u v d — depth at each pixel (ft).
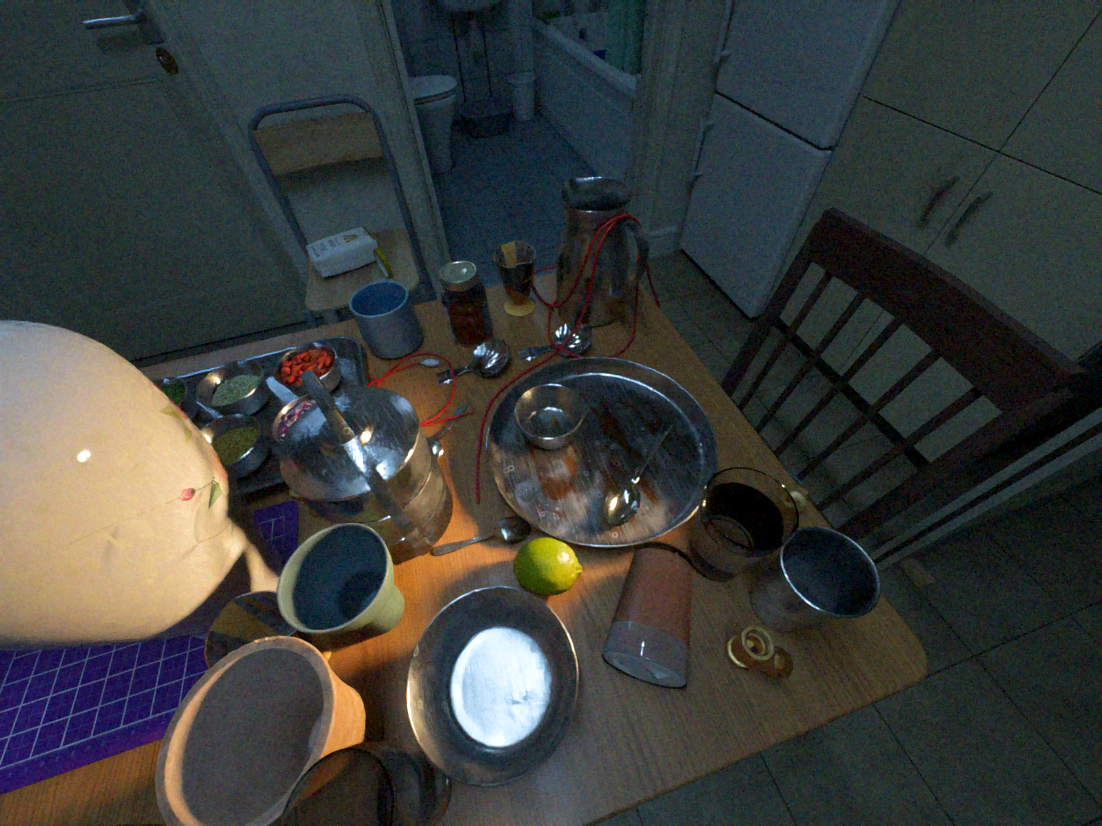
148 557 0.962
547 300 2.501
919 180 3.558
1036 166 2.880
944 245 3.513
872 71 3.714
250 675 1.014
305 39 3.925
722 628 1.416
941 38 3.173
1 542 0.733
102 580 0.895
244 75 3.981
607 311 2.265
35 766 1.276
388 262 4.563
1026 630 3.522
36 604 0.825
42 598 0.826
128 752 1.291
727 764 1.209
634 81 6.848
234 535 1.233
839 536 1.223
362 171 4.851
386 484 1.138
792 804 2.959
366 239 4.418
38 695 1.389
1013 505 3.173
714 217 5.877
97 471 0.830
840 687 1.303
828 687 1.304
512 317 2.424
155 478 0.943
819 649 1.366
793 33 4.082
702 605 1.462
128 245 5.016
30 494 0.747
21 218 4.545
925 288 1.860
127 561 0.922
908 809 2.916
